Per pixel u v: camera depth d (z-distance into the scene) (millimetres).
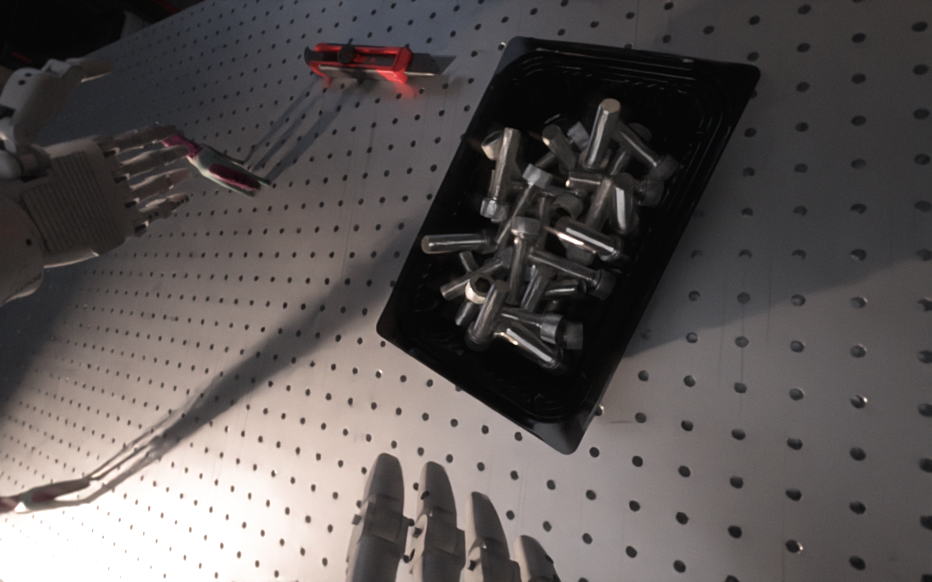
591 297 304
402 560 336
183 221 564
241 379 458
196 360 499
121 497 518
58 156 304
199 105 598
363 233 416
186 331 518
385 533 138
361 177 430
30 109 278
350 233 424
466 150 324
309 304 432
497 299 273
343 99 464
